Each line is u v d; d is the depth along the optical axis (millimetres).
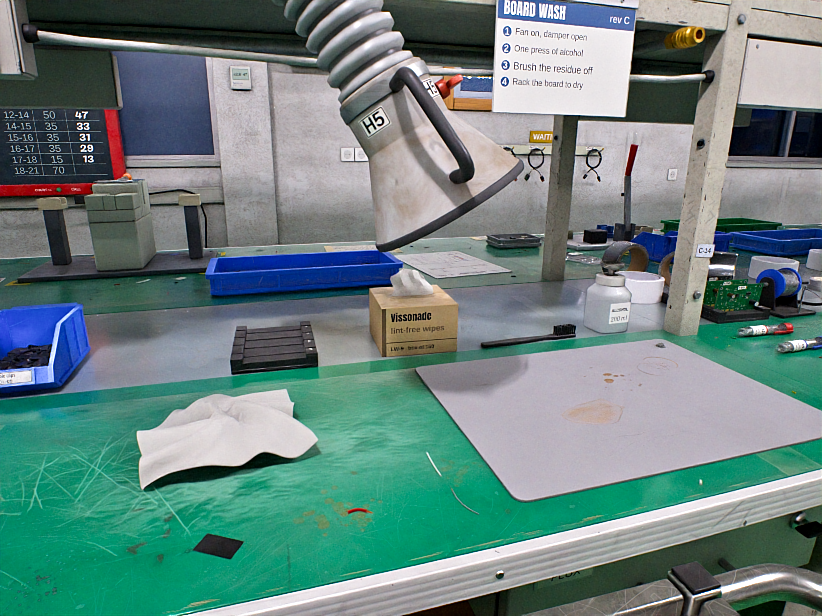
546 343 805
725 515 439
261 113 2824
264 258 1222
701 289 823
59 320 733
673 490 450
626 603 305
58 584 346
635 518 415
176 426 491
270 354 717
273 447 479
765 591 327
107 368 704
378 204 498
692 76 726
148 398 616
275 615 332
